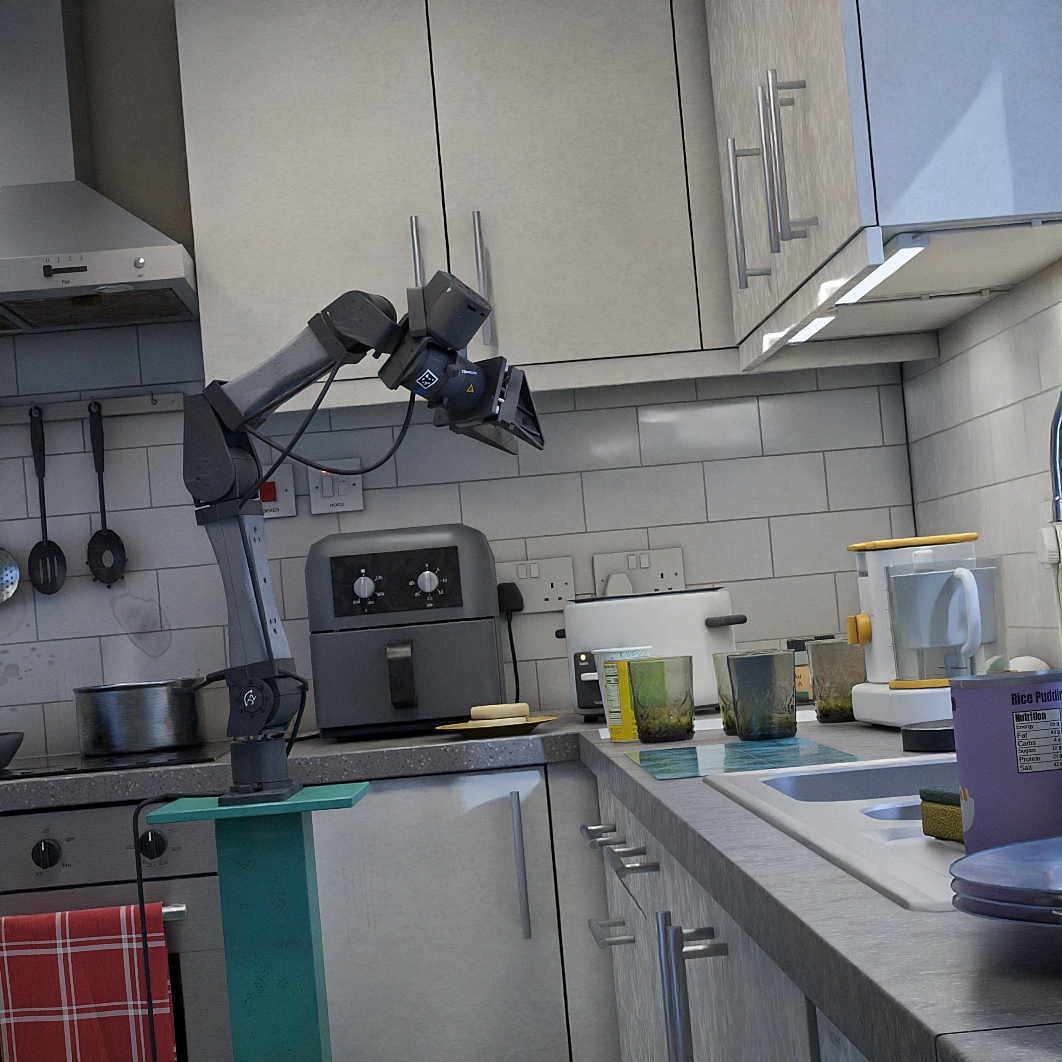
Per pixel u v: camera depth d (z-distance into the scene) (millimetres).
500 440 2825
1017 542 3270
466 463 3939
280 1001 2733
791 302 3069
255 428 2814
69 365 3924
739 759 2456
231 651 2769
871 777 2208
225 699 3912
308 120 3638
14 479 3914
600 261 3645
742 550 3949
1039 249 2826
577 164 3649
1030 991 967
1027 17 2544
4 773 3408
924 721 2630
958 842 1566
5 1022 3233
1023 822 1373
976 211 2535
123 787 3294
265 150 3634
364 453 3934
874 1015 1026
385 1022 3314
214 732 3909
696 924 2022
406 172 3640
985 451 3413
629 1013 3033
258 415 2756
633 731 2948
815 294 2878
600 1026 3324
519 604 3895
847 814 1755
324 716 3549
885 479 3961
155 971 3245
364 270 3632
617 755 2712
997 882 1037
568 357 3638
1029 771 1373
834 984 1133
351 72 3643
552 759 3315
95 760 3566
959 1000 961
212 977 3309
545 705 3929
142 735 3663
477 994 3320
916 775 2209
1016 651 3330
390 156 3640
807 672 3497
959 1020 918
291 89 3639
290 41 3641
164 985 3246
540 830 3331
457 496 3937
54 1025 3232
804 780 2206
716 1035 1932
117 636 3910
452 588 3549
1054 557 2968
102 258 3470
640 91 3656
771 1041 1567
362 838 3322
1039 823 1372
